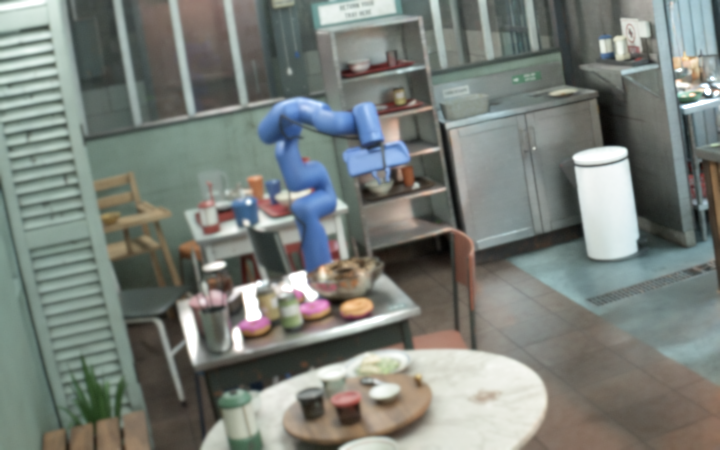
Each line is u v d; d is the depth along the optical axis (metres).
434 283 5.883
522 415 2.404
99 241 3.870
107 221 4.951
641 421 3.879
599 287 5.479
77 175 3.833
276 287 3.621
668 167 5.955
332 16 6.131
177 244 5.754
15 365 2.992
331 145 6.176
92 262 3.876
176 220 5.751
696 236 6.149
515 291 5.581
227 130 5.887
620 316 5.018
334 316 3.259
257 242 4.245
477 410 2.458
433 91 6.004
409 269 6.207
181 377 4.790
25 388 3.072
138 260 5.648
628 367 4.401
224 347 3.032
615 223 5.876
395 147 3.372
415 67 5.956
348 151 3.340
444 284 5.844
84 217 3.851
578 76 6.847
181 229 5.765
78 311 3.851
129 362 3.919
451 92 6.505
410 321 5.295
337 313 3.285
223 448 2.359
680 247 5.981
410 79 6.361
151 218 5.035
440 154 6.029
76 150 3.829
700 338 4.614
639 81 6.096
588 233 5.940
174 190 5.746
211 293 3.228
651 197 6.206
